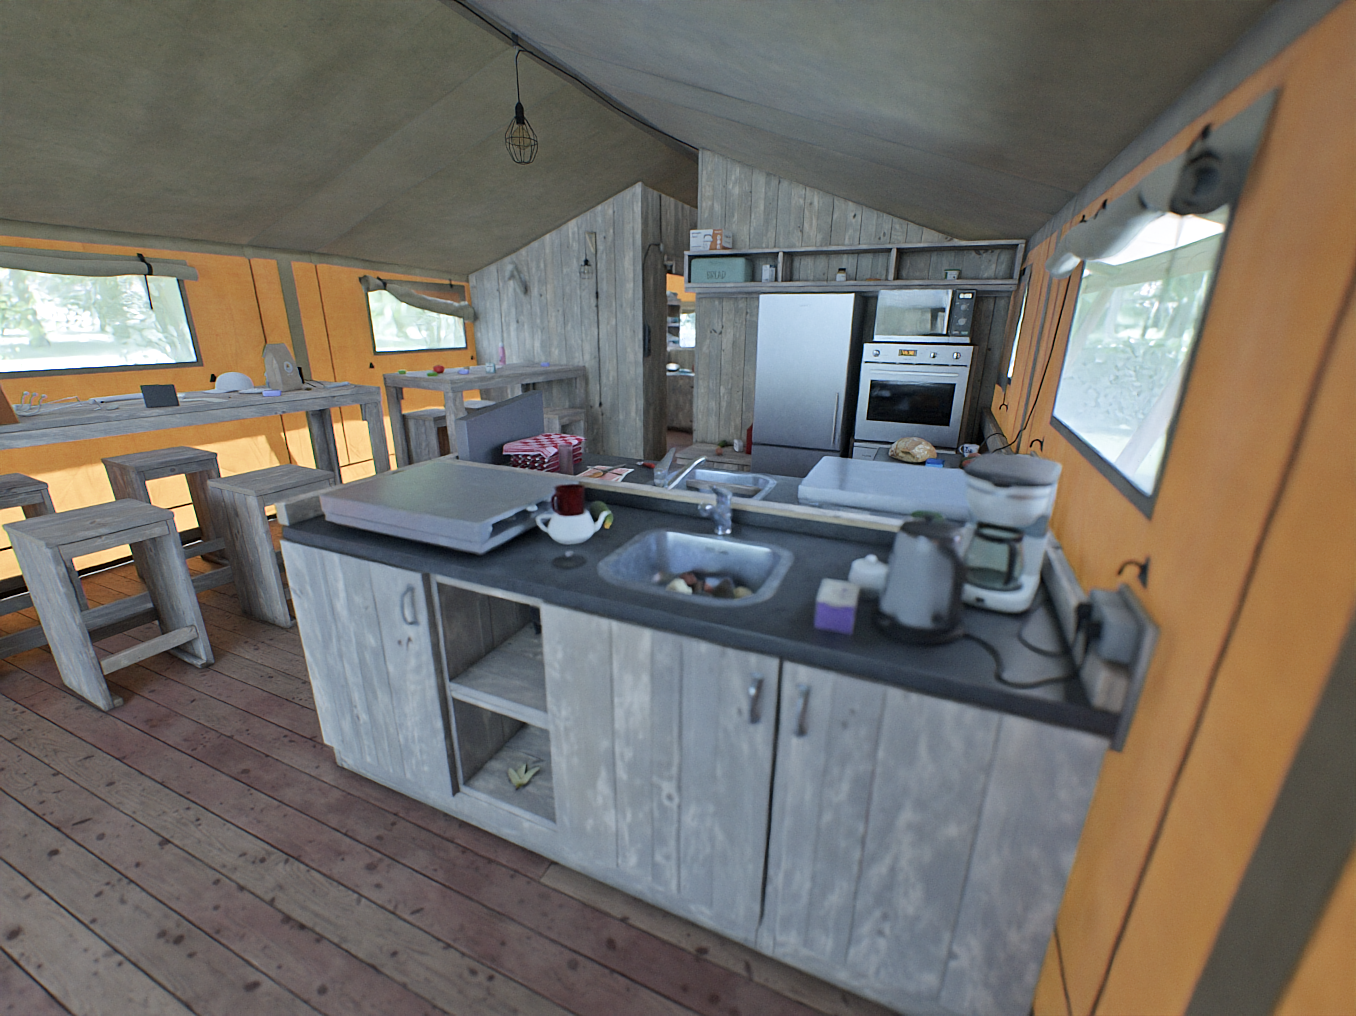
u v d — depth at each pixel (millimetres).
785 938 1373
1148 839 896
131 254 3513
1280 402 725
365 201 3972
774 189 3997
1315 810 563
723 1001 1359
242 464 4255
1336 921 523
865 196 3625
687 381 7882
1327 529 610
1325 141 706
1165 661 931
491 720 1870
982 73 1386
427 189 4062
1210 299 949
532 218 4987
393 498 1663
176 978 1390
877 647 1128
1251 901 636
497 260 5813
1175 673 892
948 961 1204
